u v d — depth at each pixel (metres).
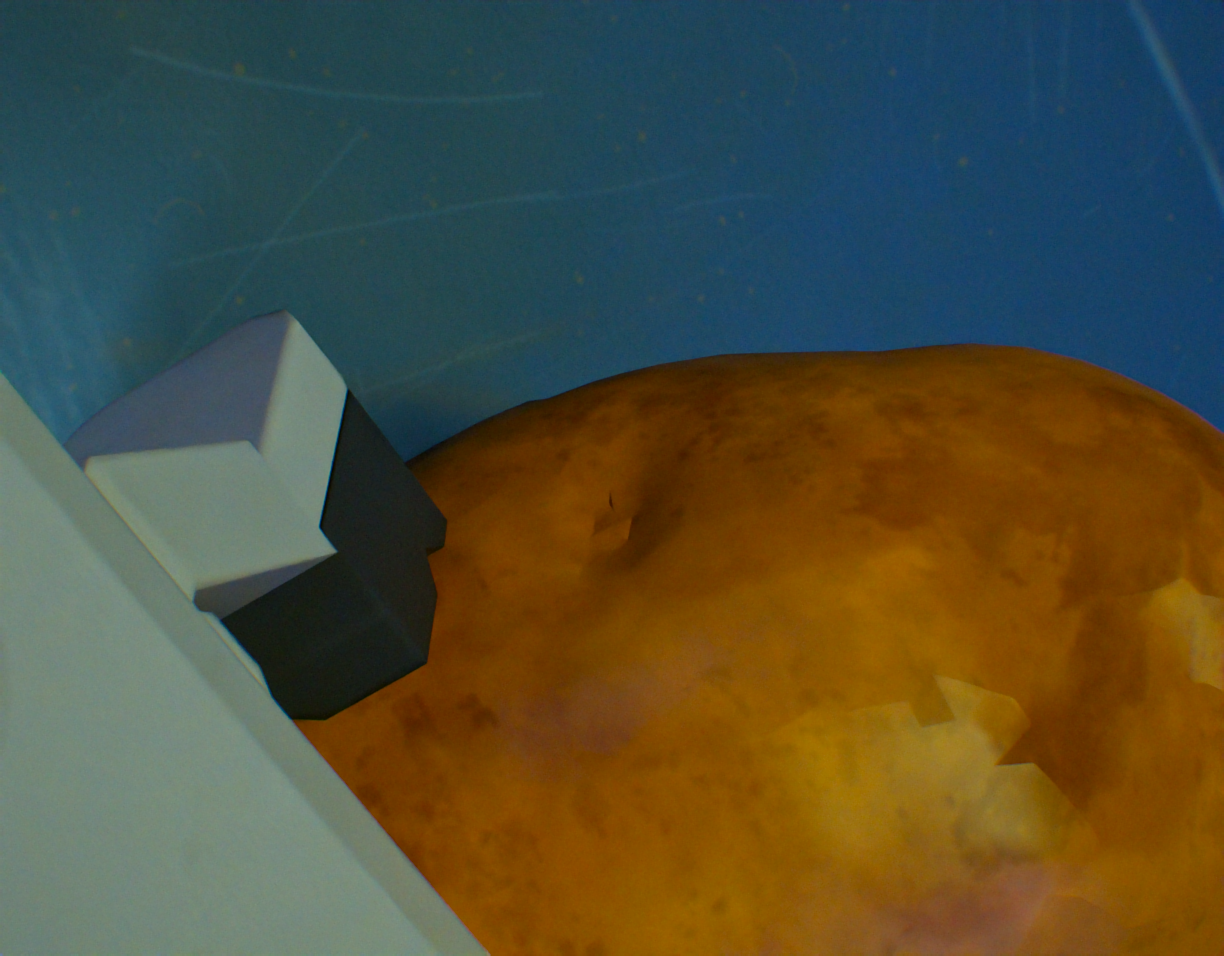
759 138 0.285
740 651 0.166
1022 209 0.298
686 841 0.164
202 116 0.261
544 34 0.275
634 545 0.174
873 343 0.292
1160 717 0.171
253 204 0.264
